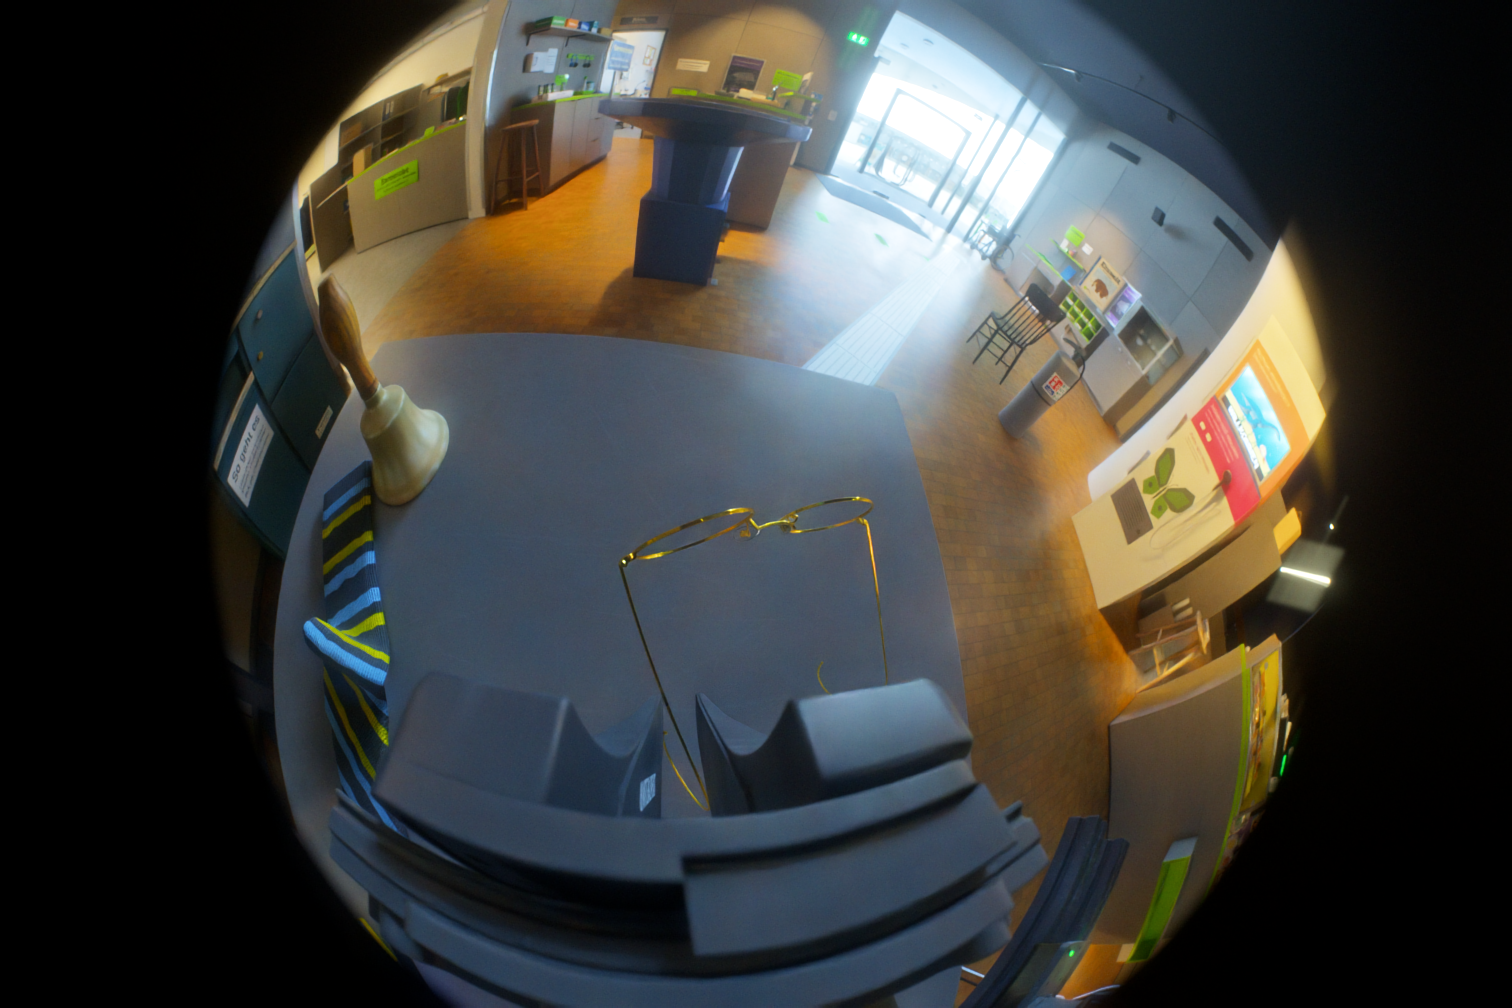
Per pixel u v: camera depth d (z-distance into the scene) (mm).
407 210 1140
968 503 1471
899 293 2396
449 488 178
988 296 3617
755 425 279
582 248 1590
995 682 1088
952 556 1295
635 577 198
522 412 221
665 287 1564
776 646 205
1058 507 1782
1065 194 3445
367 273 1032
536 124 1326
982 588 1271
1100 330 3278
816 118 3684
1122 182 2097
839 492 273
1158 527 1150
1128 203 2199
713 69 2805
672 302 1516
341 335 69
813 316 1791
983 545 1382
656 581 201
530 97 1186
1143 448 1606
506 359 237
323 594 97
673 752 160
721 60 2668
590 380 253
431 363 210
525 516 191
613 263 1573
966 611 1195
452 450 189
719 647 195
